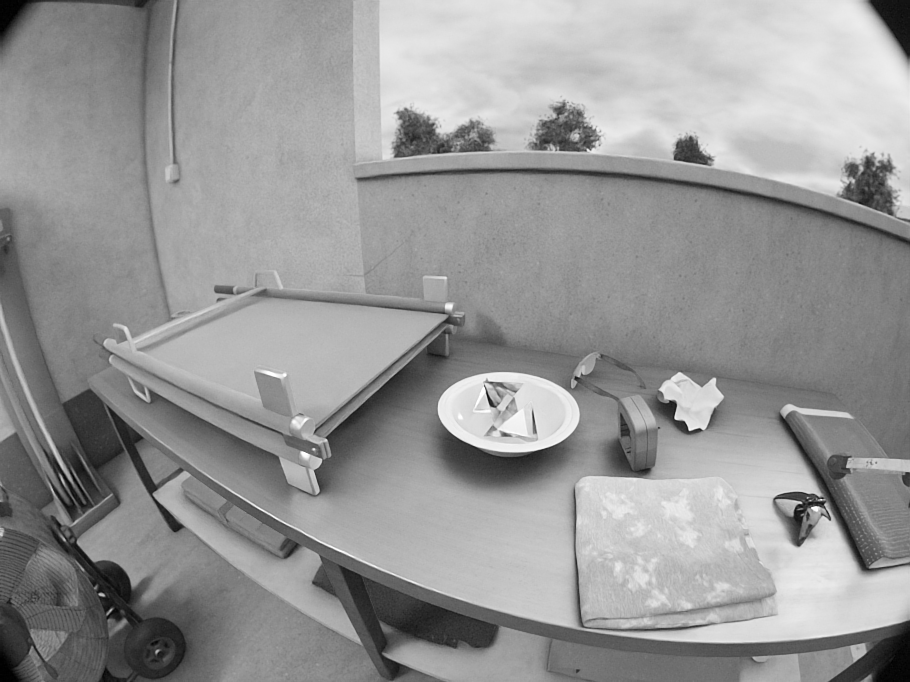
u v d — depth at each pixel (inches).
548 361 34.57
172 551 39.51
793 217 22.85
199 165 48.64
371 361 25.11
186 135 47.56
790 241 23.77
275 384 16.45
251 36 36.08
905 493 10.35
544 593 13.45
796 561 11.27
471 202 35.42
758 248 25.58
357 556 15.57
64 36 26.16
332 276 45.75
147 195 57.64
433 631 26.39
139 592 31.60
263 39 35.73
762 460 18.75
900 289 18.19
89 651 17.92
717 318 29.67
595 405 27.16
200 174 49.24
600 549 14.83
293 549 34.91
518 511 18.13
